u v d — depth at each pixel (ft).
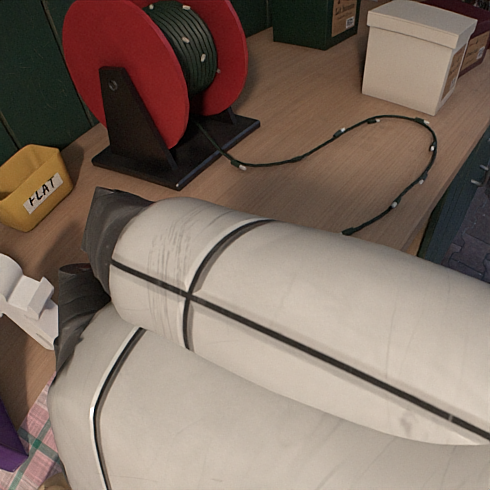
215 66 1.090
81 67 0.930
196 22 0.914
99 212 0.170
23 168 1.129
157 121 1.084
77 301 0.196
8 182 1.099
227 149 1.348
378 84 1.544
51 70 1.051
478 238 5.304
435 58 1.324
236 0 1.584
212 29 0.969
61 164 1.113
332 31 1.739
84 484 0.165
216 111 1.318
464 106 1.678
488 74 1.908
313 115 1.506
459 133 1.559
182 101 0.971
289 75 1.656
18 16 0.773
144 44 0.799
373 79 1.528
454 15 1.309
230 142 1.341
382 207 1.304
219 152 1.318
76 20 0.747
